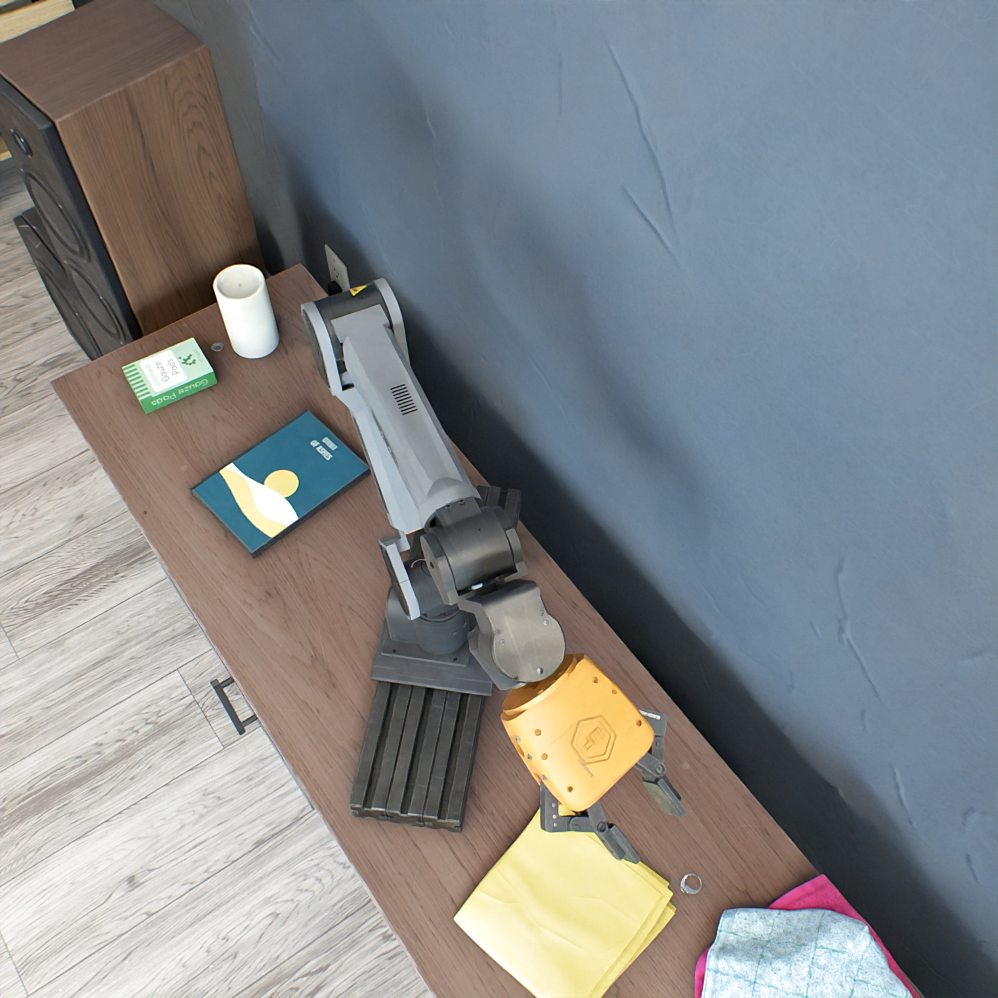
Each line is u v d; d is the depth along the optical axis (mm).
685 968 1105
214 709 1914
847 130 765
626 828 1182
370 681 1273
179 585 1341
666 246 1026
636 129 972
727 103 855
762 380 1005
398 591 1133
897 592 995
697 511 1241
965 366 784
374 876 1153
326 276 1991
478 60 1143
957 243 734
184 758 1865
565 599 1333
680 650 1487
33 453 2210
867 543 995
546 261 1243
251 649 1295
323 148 1667
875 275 814
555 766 896
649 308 1107
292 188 1897
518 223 1253
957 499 863
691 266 1008
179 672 1952
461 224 1385
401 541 1124
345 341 993
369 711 1253
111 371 1524
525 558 1364
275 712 1252
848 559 1034
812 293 884
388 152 1465
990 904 1136
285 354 1542
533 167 1160
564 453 1479
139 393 1470
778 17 766
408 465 931
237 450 1452
